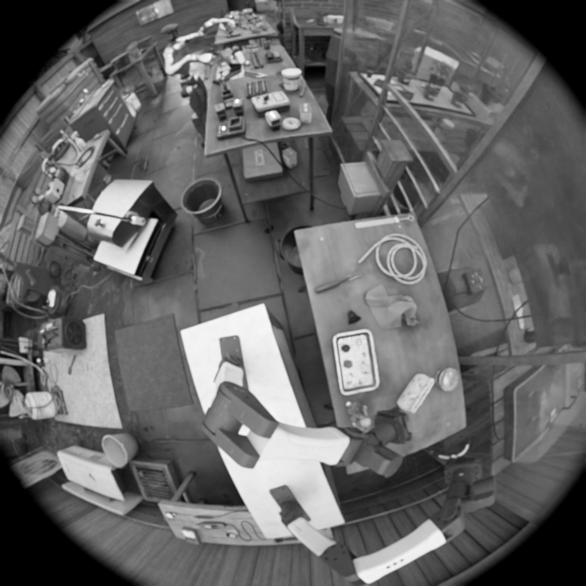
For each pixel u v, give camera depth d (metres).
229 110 0.995
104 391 1.372
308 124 0.946
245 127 0.948
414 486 1.121
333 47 1.072
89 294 1.586
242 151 1.447
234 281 1.594
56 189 1.118
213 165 1.862
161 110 2.207
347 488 1.227
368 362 0.729
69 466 0.904
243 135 0.933
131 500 1.013
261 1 3.534
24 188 1.647
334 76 1.311
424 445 0.647
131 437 1.249
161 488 1.169
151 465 1.163
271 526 0.553
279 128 0.931
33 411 0.872
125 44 2.358
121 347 1.468
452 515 0.229
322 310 0.775
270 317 0.886
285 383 0.695
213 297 1.568
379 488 1.215
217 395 0.333
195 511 0.774
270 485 0.605
